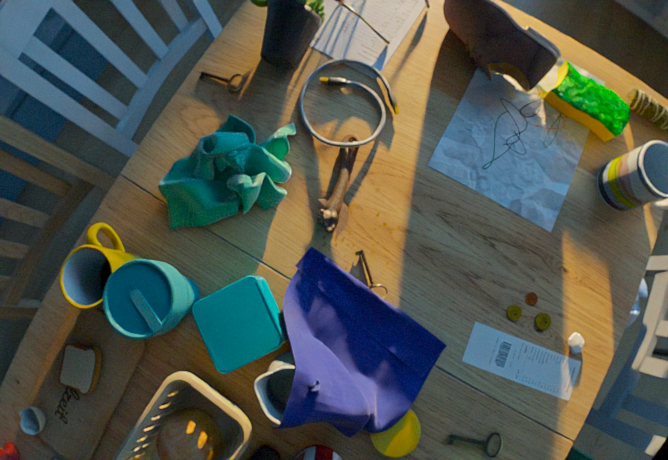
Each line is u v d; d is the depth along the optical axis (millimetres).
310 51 567
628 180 440
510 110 535
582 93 506
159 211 523
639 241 489
